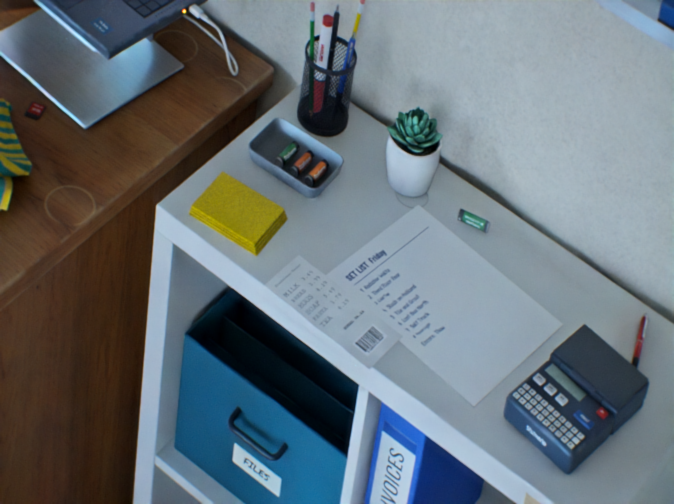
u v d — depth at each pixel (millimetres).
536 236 2624
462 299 2502
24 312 2509
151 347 2656
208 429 2698
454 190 2665
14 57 2740
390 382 2371
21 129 2635
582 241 2618
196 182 2578
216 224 2506
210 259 2503
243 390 2616
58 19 2621
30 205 2525
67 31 2807
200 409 2691
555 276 2570
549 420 2314
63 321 2612
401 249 2552
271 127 2668
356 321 2431
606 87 2493
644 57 2436
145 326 2839
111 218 2620
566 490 2287
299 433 2577
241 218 2515
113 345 2771
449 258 2556
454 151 2706
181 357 2702
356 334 2415
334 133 2701
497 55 2590
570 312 2523
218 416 2672
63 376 2672
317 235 2544
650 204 2519
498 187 2679
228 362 2689
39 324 2556
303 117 2701
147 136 2673
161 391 2687
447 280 2523
